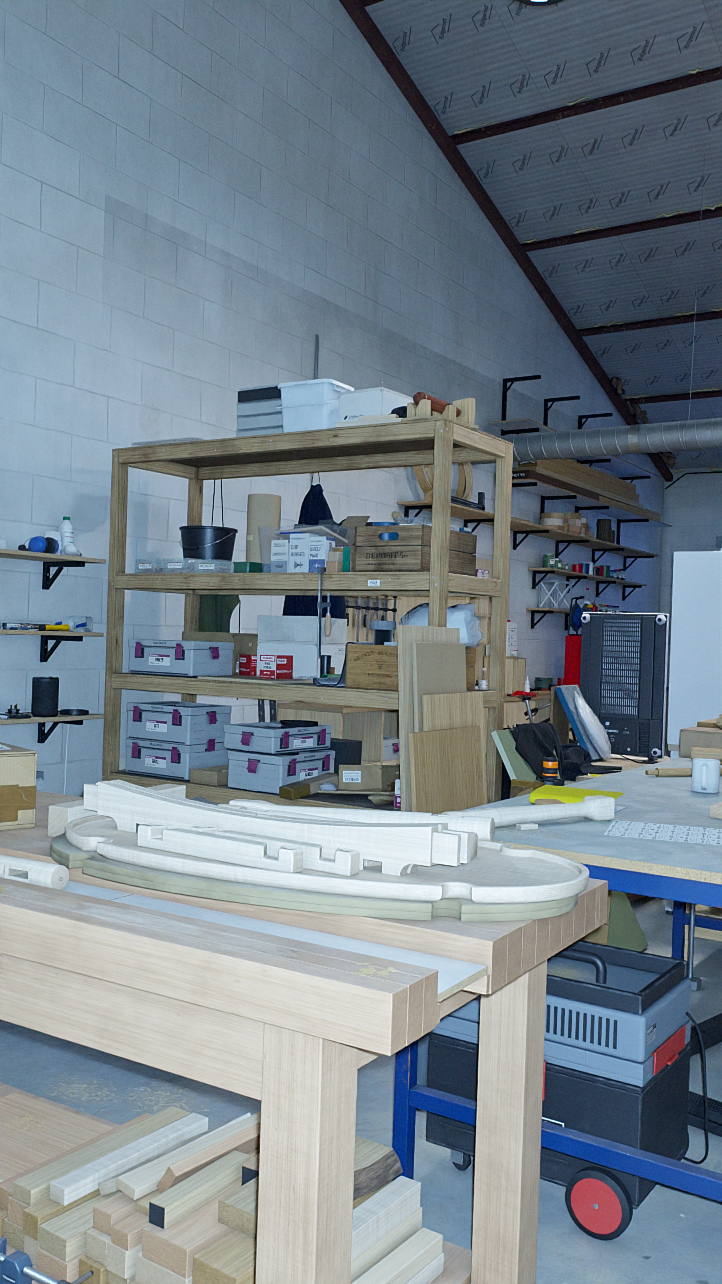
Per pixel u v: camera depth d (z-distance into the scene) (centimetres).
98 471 537.0
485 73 739.5
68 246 516.8
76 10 516.2
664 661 575.4
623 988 261.3
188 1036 154.1
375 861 190.8
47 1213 205.8
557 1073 251.7
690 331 980.7
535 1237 208.7
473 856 199.5
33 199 498.9
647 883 224.0
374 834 185.7
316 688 449.1
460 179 831.1
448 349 824.2
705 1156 273.9
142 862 189.8
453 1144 266.4
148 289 561.3
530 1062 203.6
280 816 201.7
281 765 460.0
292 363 664.3
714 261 880.9
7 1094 279.2
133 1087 314.6
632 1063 242.7
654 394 1097.7
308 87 668.6
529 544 955.3
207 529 525.4
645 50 695.0
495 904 172.3
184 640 541.6
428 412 422.2
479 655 879.1
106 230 536.3
